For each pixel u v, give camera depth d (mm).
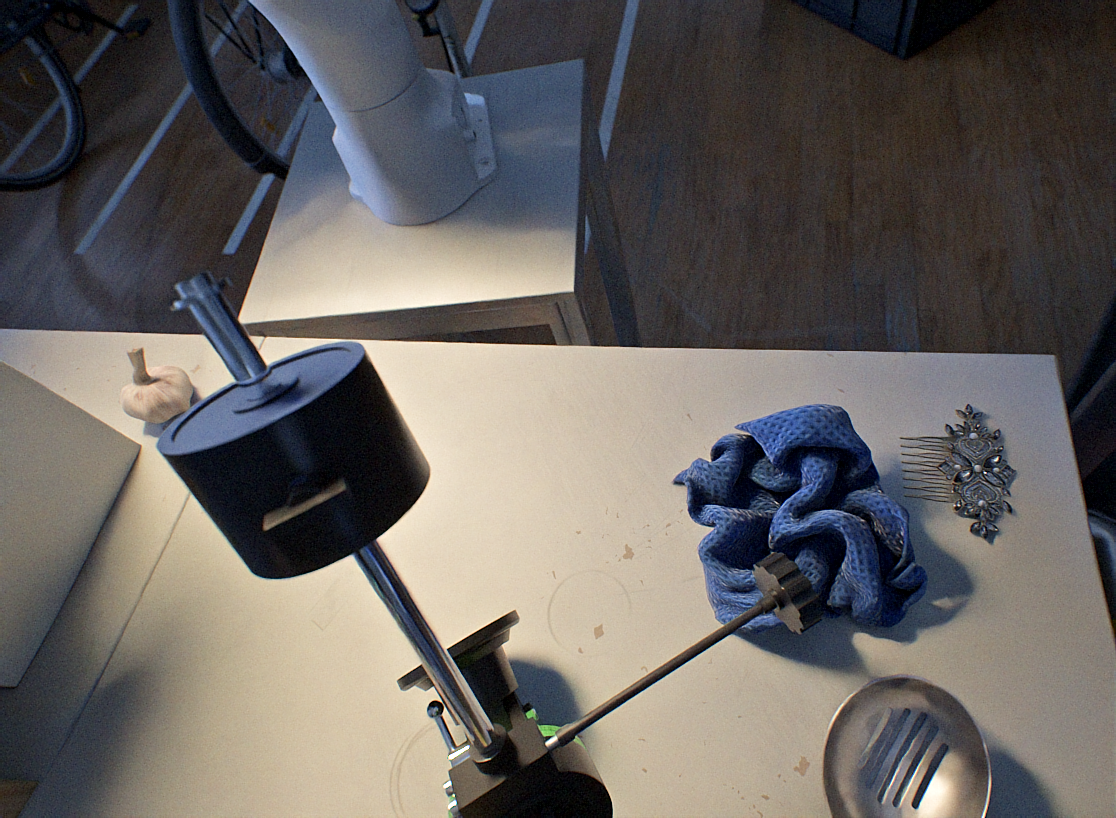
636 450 536
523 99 901
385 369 629
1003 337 1491
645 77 2178
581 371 585
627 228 1873
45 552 554
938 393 512
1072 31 1900
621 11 2379
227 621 532
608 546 501
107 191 2429
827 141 1884
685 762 424
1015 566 443
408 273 783
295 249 840
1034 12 1967
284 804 458
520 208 801
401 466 258
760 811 404
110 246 2270
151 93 2703
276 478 229
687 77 2137
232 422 241
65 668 540
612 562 495
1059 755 392
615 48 2283
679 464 523
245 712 494
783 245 1736
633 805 418
